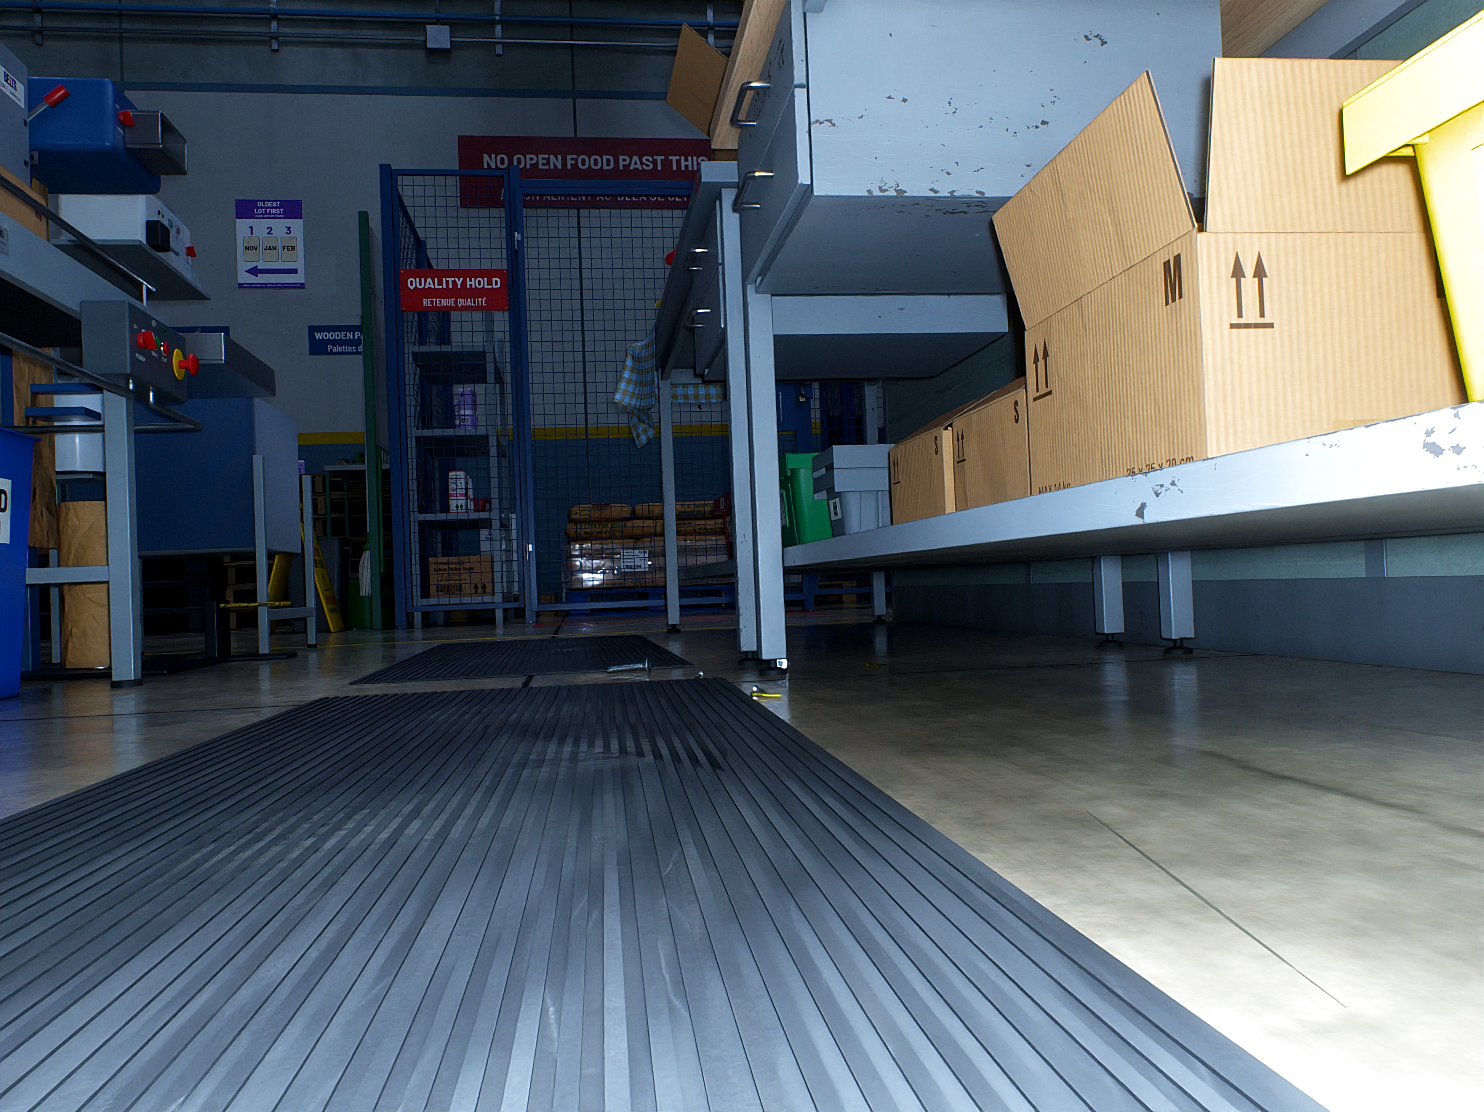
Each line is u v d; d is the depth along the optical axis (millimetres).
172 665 2663
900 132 1388
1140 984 391
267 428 3293
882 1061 337
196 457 3124
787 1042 354
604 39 8059
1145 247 930
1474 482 417
